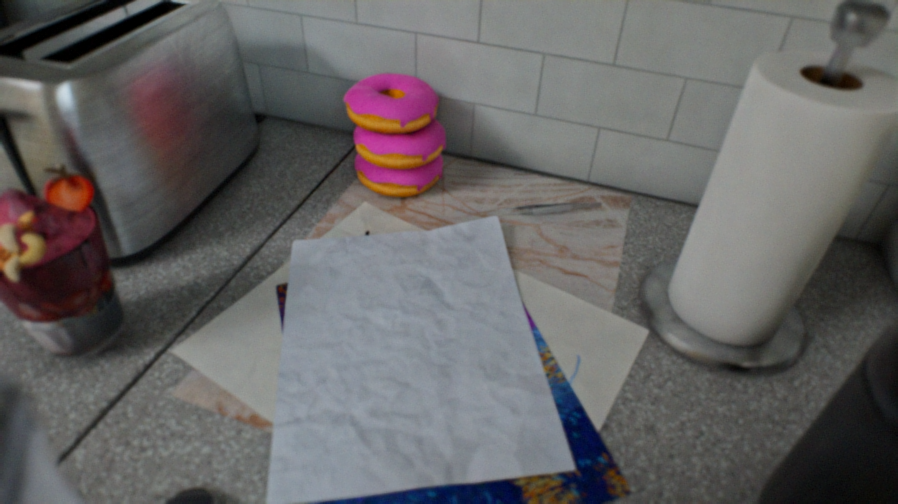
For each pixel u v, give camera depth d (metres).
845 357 0.499
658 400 0.458
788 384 0.475
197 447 0.413
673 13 0.555
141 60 0.500
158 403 0.439
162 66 0.523
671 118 0.618
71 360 0.467
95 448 0.408
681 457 0.420
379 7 0.654
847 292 0.564
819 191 0.387
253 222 0.617
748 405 0.457
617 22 0.578
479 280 0.554
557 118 0.663
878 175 0.581
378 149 0.611
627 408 0.452
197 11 0.576
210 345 0.484
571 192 0.681
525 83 0.650
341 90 0.739
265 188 0.666
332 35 0.695
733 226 0.434
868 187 0.591
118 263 0.548
